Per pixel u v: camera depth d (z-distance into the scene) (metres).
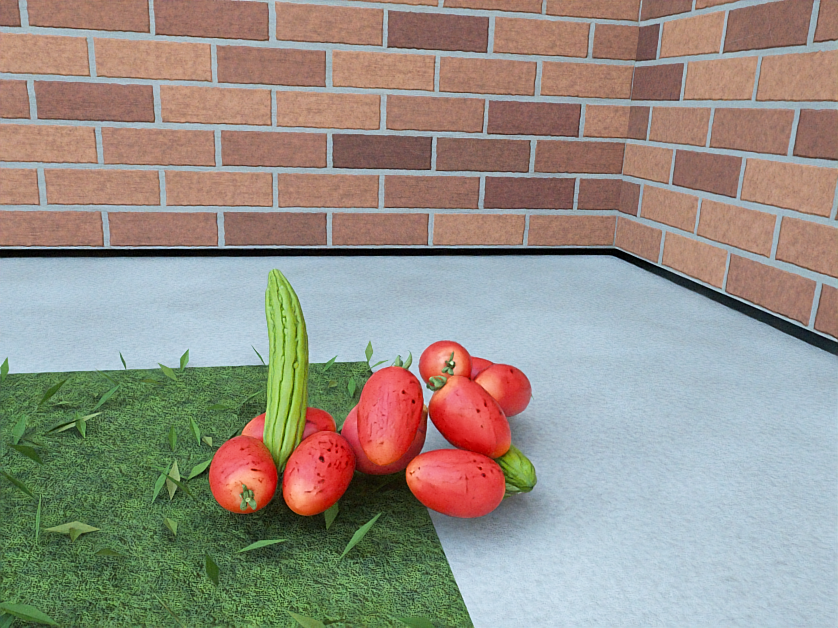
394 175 1.619
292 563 0.551
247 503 0.556
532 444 0.763
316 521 0.608
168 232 1.553
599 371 0.985
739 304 1.530
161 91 1.474
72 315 1.138
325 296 1.308
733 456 0.754
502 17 1.572
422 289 1.385
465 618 0.500
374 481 0.676
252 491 0.549
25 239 1.499
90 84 1.444
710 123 1.386
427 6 1.534
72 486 0.646
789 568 0.570
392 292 1.354
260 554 0.561
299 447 0.589
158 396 0.846
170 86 1.475
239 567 0.544
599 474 0.705
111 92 1.456
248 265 1.525
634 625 0.499
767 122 1.229
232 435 0.723
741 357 1.066
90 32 1.419
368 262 1.600
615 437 0.787
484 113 1.622
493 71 1.600
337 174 1.593
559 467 0.716
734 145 1.317
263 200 1.576
